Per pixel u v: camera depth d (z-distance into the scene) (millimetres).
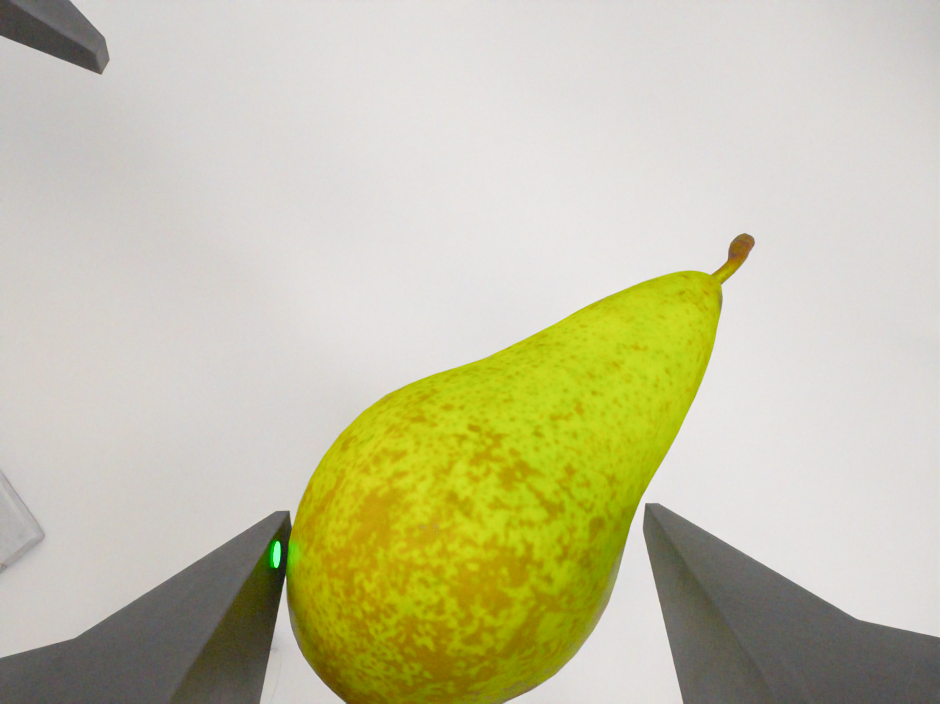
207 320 463
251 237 472
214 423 451
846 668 83
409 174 475
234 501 442
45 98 495
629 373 123
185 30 500
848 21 483
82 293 469
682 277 137
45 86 496
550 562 108
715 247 459
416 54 490
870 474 431
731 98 476
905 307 448
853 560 423
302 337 459
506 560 105
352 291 463
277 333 460
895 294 450
